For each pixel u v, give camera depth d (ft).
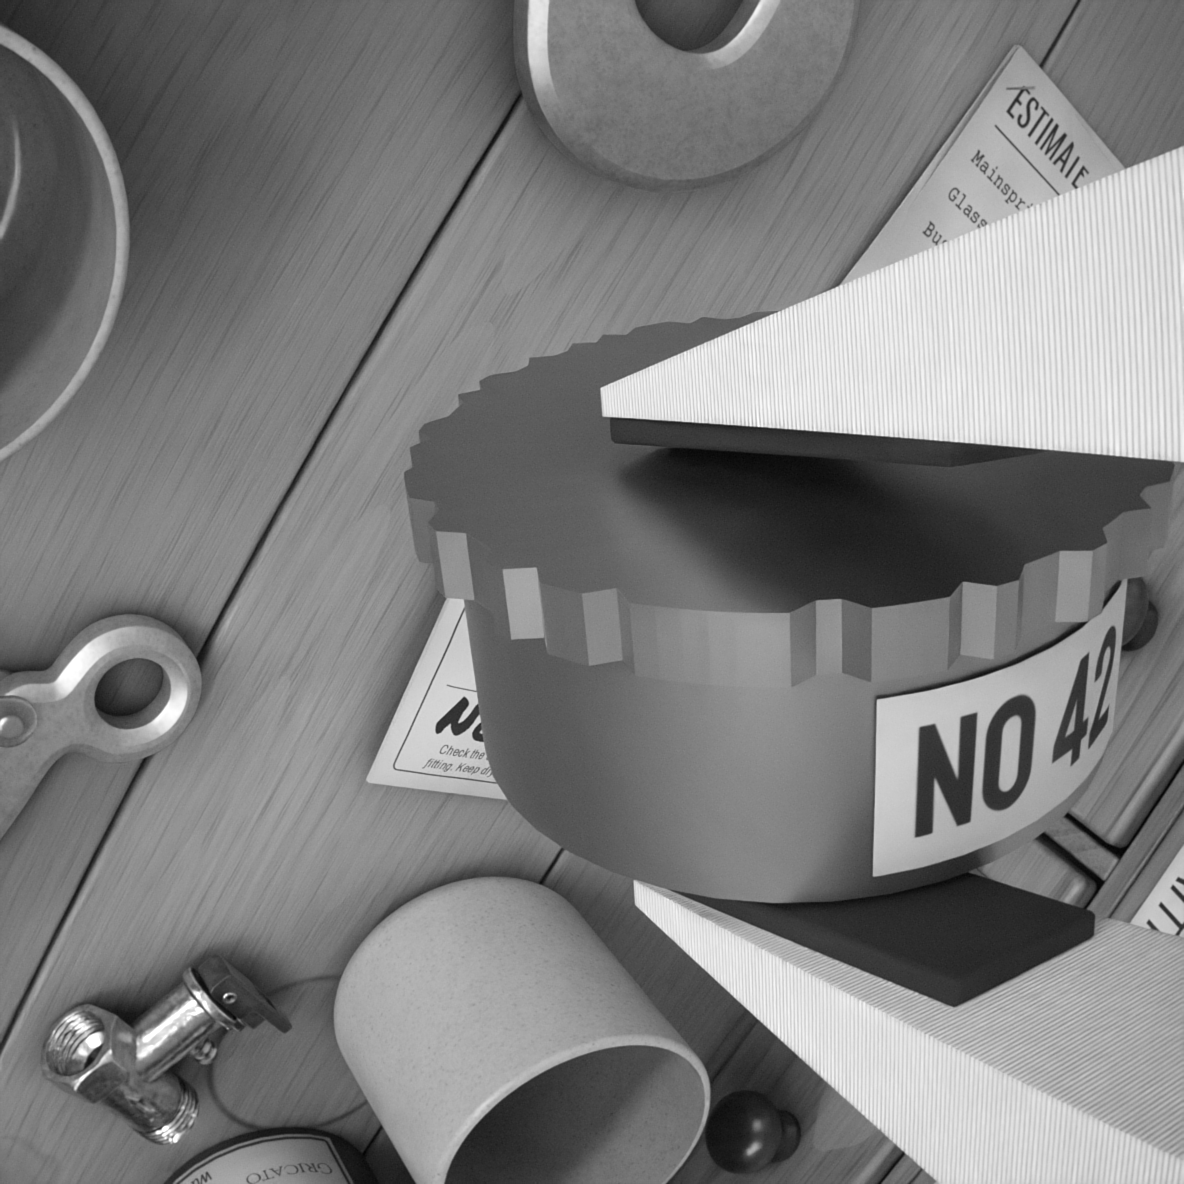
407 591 1.241
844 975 0.312
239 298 1.069
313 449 1.156
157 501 1.107
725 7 1.141
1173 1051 0.261
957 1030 0.281
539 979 1.251
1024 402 0.237
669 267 1.222
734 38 1.104
